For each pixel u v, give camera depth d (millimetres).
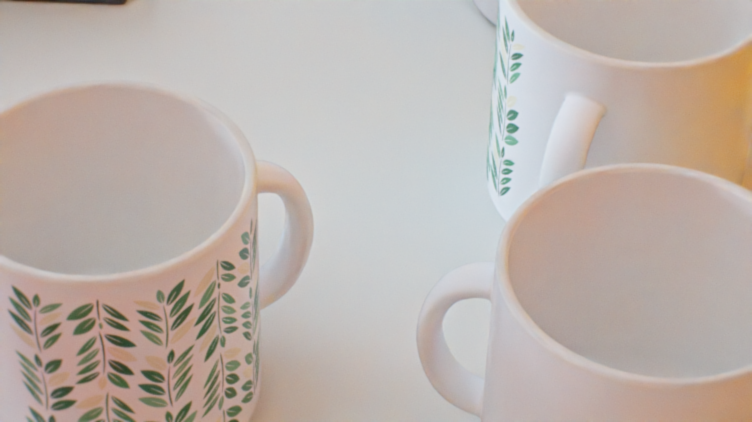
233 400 576
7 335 540
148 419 555
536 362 512
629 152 617
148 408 552
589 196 561
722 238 565
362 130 706
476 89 726
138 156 598
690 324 592
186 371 550
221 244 533
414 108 717
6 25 749
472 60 739
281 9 761
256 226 557
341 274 649
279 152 696
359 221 669
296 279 606
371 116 712
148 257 625
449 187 684
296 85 725
